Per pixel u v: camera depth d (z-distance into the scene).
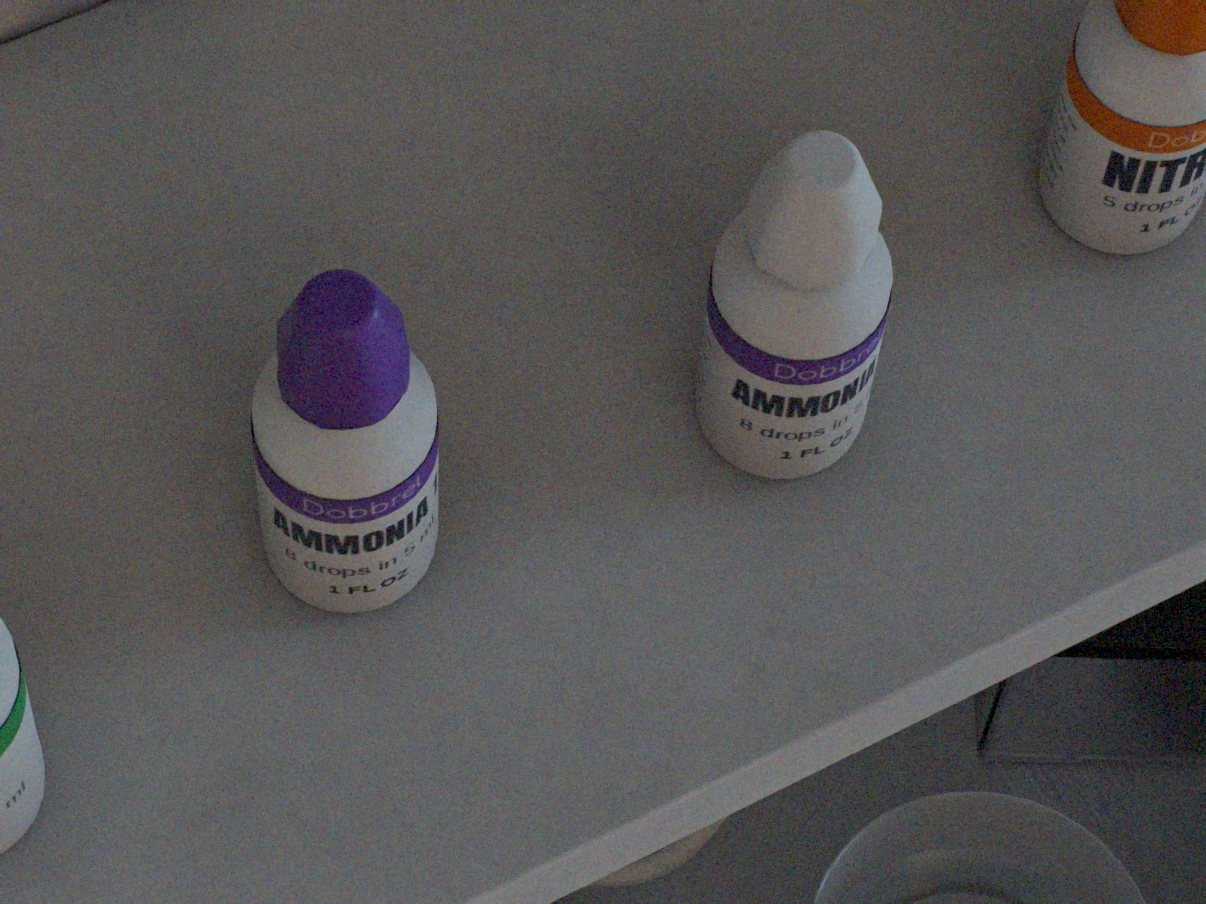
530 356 0.664
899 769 1.063
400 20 0.699
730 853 1.049
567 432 0.657
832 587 0.645
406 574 0.630
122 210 0.676
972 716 1.073
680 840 0.982
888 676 0.637
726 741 0.629
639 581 0.643
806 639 0.639
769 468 0.648
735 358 0.621
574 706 0.631
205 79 0.690
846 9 0.705
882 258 0.614
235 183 0.680
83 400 0.656
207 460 0.651
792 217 0.588
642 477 0.653
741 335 0.614
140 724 0.626
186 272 0.670
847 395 0.630
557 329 0.667
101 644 0.633
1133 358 0.670
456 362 0.663
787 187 0.586
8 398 0.656
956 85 0.697
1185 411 0.665
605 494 0.651
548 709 0.631
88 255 0.671
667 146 0.688
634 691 0.633
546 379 0.662
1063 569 0.648
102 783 0.621
